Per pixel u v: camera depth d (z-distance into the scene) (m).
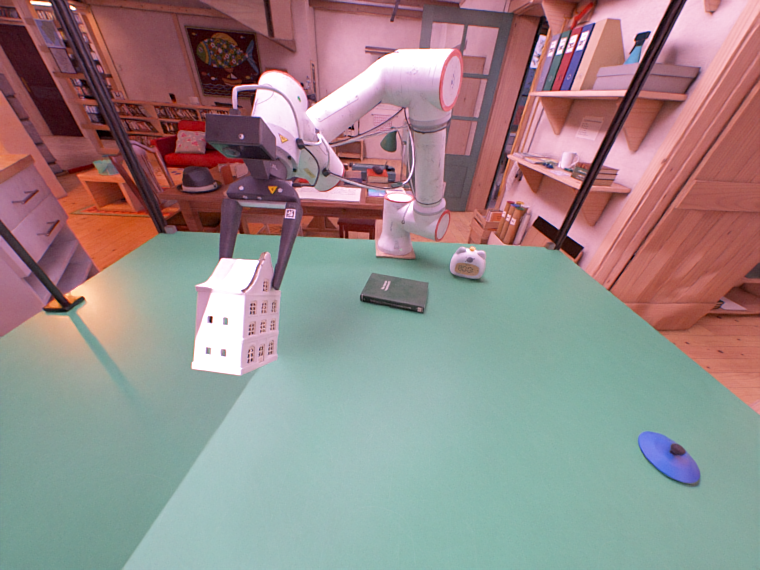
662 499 0.470
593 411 0.599
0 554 0.365
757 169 1.351
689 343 1.985
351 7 4.898
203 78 5.090
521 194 2.579
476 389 0.625
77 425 0.504
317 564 0.377
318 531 0.405
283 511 0.422
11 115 2.923
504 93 3.204
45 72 5.643
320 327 0.755
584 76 1.534
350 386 0.609
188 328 0.719
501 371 0.672
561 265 1.154
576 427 0.566
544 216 2.242
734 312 2.185
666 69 1.194
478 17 2.777
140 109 4.777
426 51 0.627
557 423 0.571
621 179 1.574
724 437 0.570
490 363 0.691
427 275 1.016
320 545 0.393
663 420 0.593
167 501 0.422
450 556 0.393
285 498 0.435
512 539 0.413
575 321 0.852
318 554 0.385
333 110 0.607
